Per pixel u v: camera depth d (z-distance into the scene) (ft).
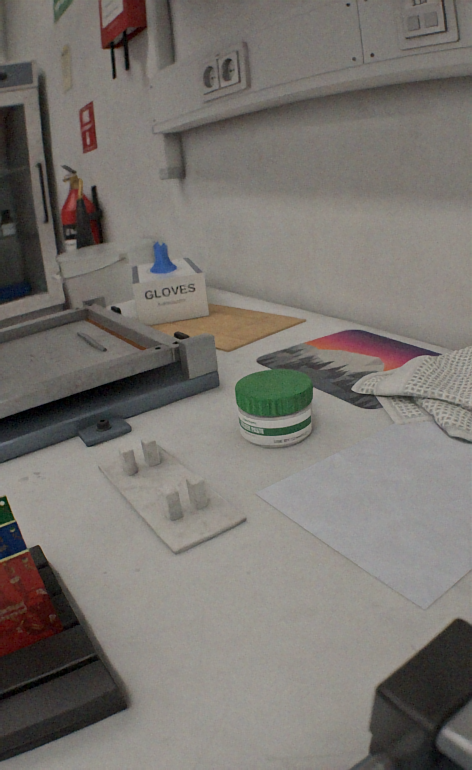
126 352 2.068
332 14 1.711
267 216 2.908
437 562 0.992
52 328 2.580
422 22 1.398
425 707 0.415
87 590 1.005
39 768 0.605
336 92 2.095
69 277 3.732
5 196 7.610
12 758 0.615
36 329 2.534
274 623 0.899
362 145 2.166
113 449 1.576
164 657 0.836
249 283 3.271
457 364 1.790
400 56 1.561
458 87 1.656
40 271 7.138
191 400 1.870
